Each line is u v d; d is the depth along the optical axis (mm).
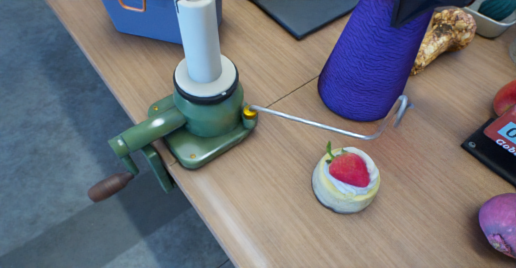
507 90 452
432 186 416
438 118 478
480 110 491
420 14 314
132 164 402
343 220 384
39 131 1422
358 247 368
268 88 494
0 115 1457
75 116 1476
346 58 410
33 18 1817
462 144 447
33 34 1749
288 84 500
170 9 471
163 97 472
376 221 386
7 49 1676
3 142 1384
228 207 385
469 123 476
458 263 364
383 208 395
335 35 570
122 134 365
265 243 364
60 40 1739
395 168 427
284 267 351
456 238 380
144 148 397
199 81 362
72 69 1631
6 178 1297
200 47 320
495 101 469
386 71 394
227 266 1156
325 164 376
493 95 509
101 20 557
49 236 1182
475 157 441
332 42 559
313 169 420
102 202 1261
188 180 402
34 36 1742
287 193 399
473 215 397
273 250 361
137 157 1377
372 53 381
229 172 411
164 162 421
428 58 508
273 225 376
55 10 565
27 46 1698
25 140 1394
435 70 534
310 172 417
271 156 427
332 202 375
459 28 504
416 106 489
